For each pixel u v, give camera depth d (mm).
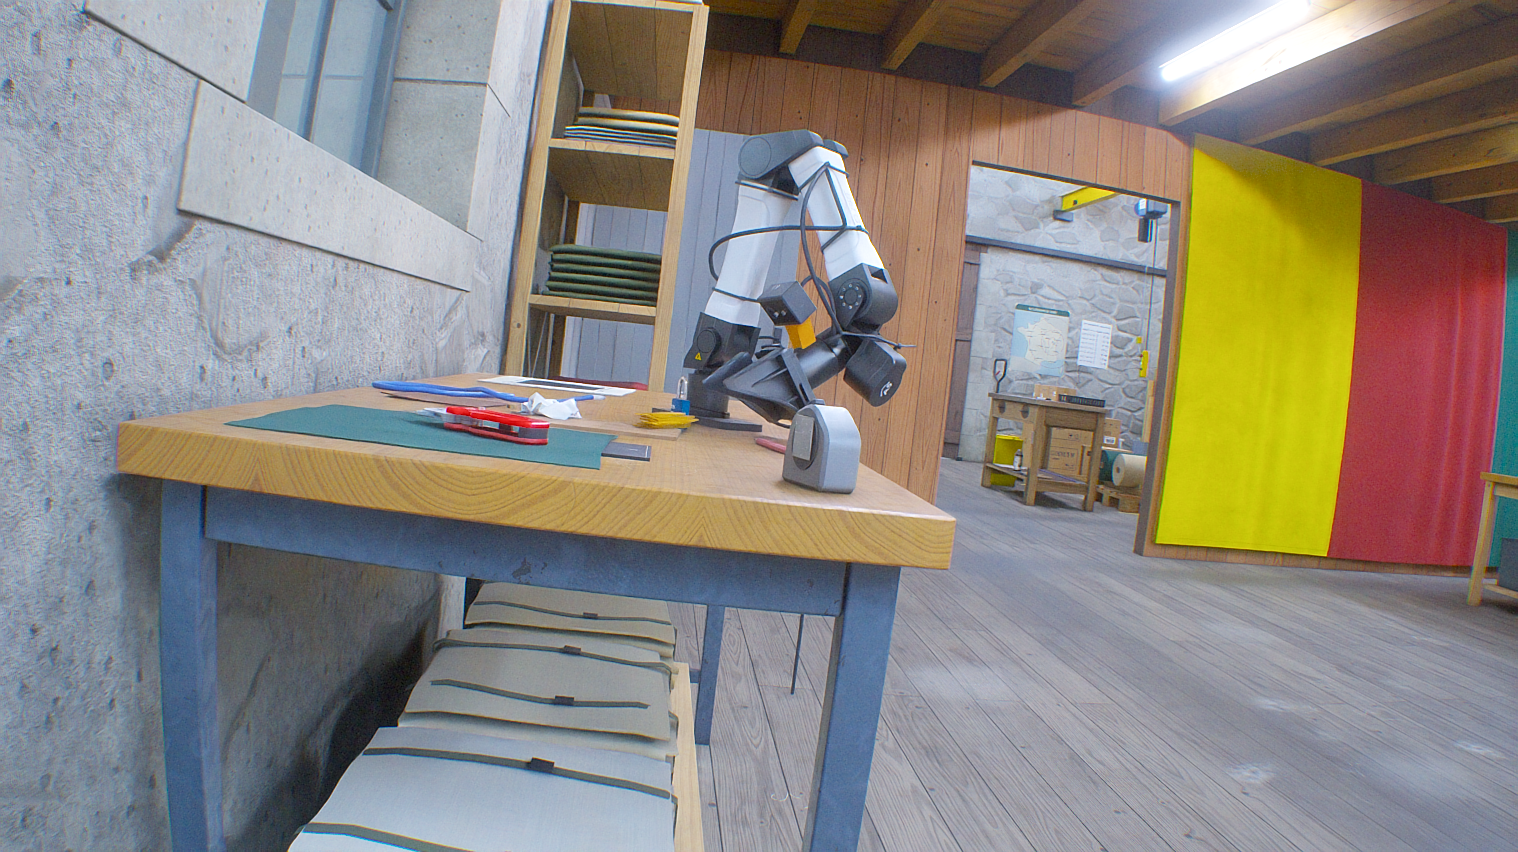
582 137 3026
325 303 1349
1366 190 6148
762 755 2428
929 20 4957
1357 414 6255
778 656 3315
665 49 3367
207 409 915
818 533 780
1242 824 2116
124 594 821
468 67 2225
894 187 6011
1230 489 6212
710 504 773
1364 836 2004
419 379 1985
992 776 2403
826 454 849
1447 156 5325
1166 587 5231
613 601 2186
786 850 1922
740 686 2957
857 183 5997
